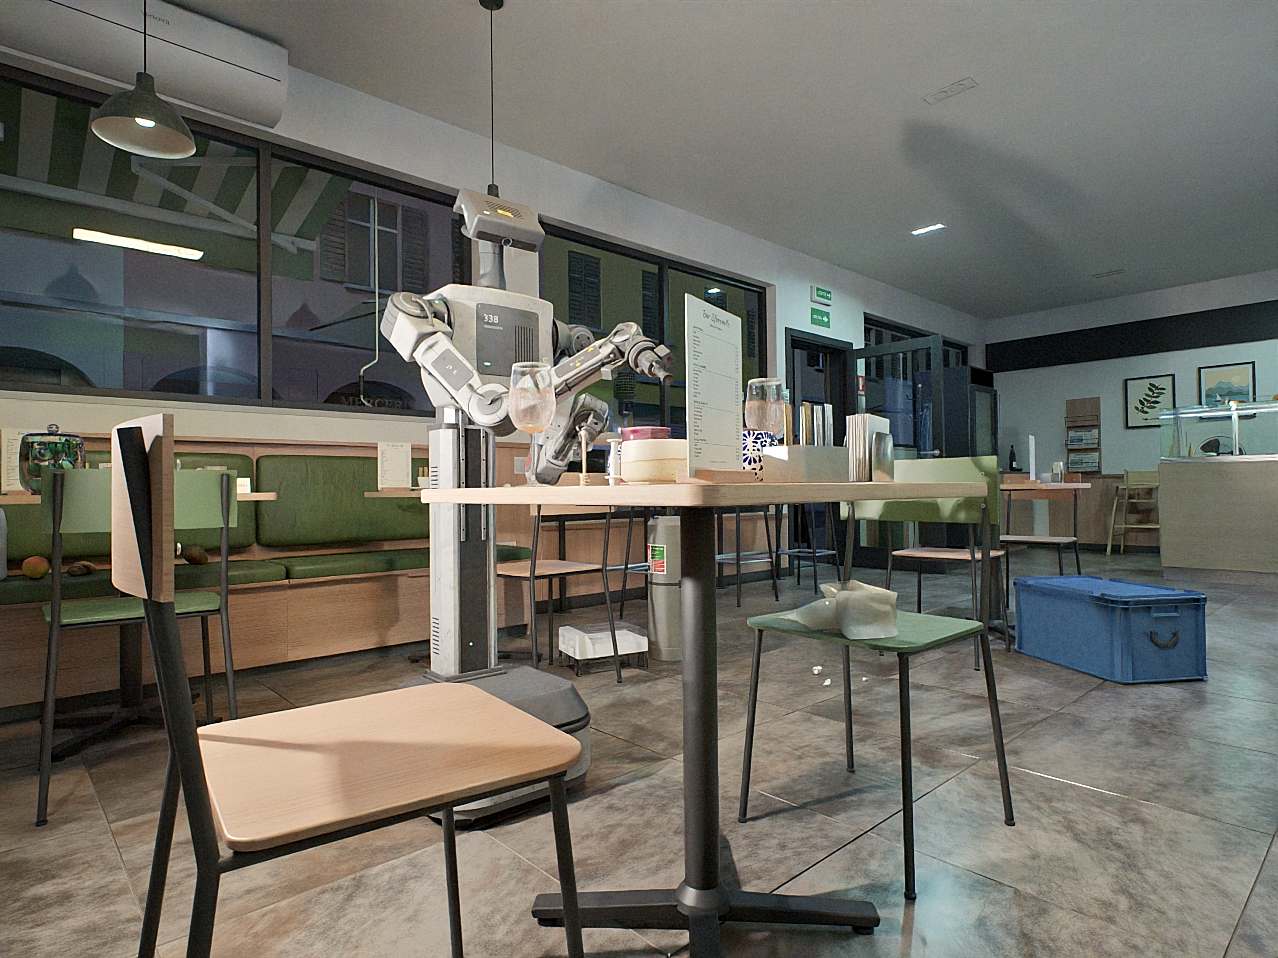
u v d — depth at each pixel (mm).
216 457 3160
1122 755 1964
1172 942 1161
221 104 3165
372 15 3082
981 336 8816
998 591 3576
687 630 1210
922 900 1288
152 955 874
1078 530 8146
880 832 1543
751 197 5059
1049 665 2952
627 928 1220
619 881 1362
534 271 4366
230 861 608
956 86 3672
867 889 1325
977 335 8737
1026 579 3221
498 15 3092
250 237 4438
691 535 1207
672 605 3119
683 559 1218
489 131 4087
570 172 4567
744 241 5738
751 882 1353
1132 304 7770
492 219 1668
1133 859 1419
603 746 2081
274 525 3278
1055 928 1202
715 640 1218
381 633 3188
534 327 1760
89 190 3889
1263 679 2703
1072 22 3186
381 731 884
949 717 2304
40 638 2404
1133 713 2322
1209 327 7262
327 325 5983
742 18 3131
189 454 3094
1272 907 1254
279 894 1332
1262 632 3549
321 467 3451
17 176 3702
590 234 4772
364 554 3325
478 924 1232
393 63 3429
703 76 3568
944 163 4562
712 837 1201
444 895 1322
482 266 1779
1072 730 2168
